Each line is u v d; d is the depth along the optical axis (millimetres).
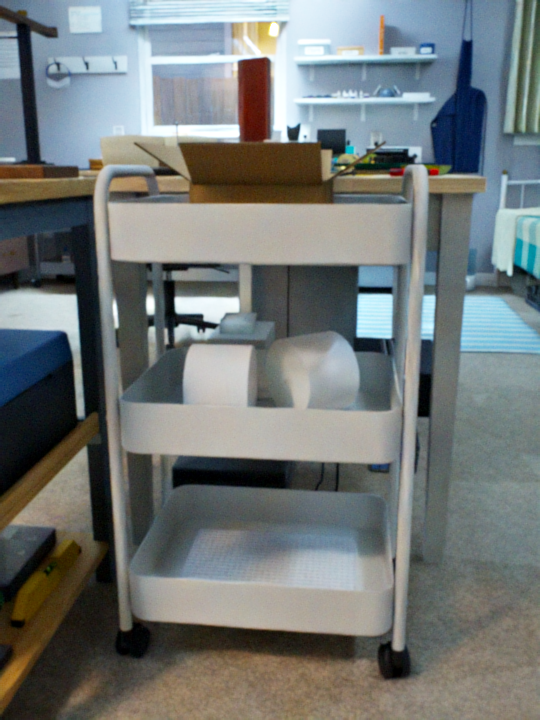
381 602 1059
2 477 1001
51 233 5162
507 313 3930
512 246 4175
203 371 1066
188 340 3345
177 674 1136
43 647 1082
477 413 2345
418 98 4477
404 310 1235
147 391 1188
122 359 1420
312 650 1193
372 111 4706
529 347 3184
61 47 4833
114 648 1198
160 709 1063
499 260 4487
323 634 1234
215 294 4566
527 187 4714
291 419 998
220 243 947
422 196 927
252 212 932
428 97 4494
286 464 1694
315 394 1115
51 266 4754
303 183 944
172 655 1181
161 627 1253
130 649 1153
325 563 1264
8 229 935
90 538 1374
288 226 931
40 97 4933
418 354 979
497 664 1159
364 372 1308
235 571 1240
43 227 1040
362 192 1265
